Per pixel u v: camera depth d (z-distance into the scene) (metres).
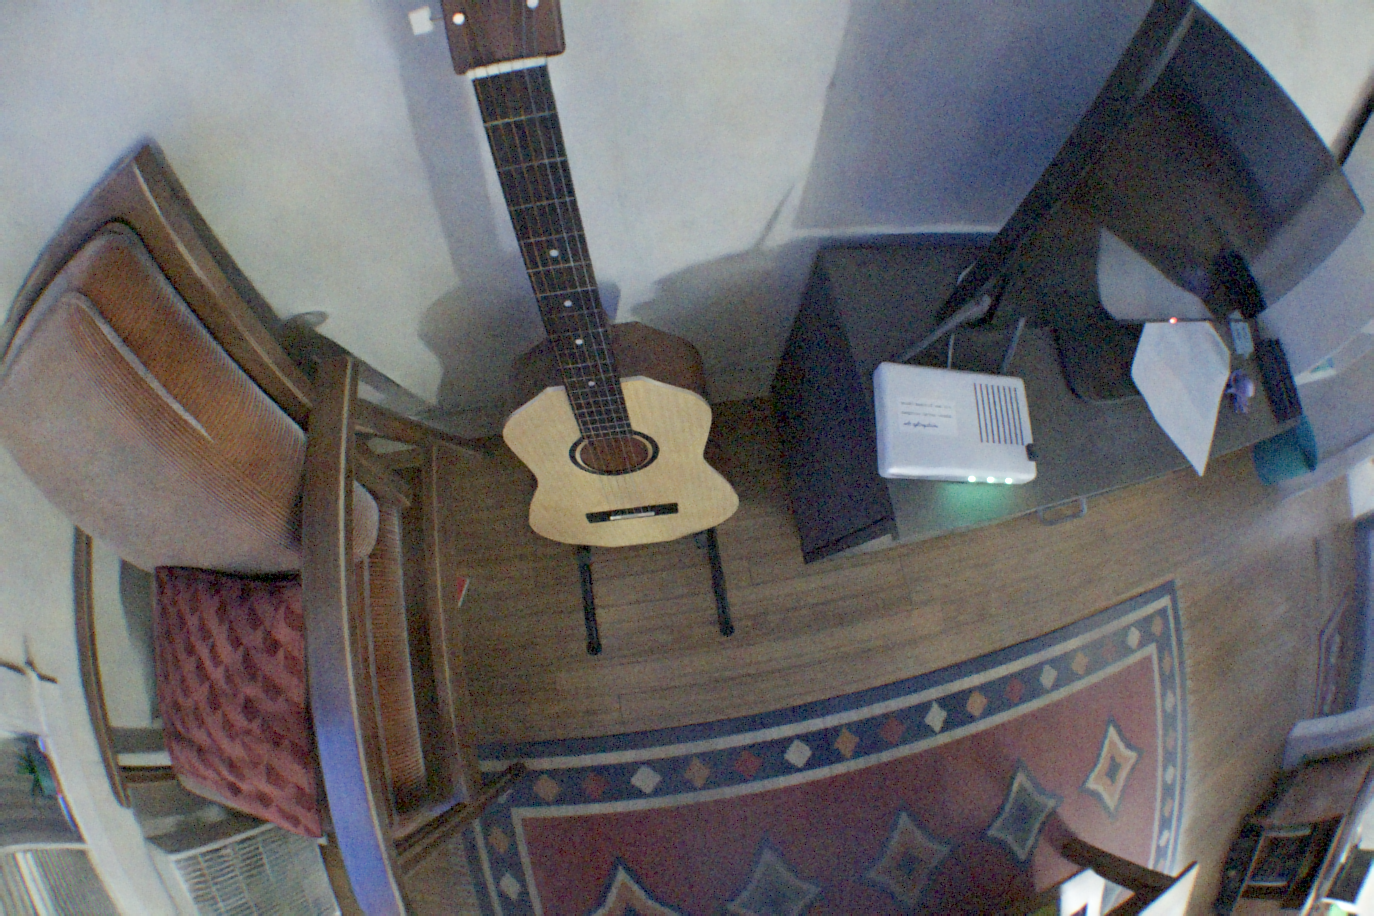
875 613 0.995
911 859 0.835
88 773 0.263
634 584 1.003
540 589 0.995
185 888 0.316
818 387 0.729
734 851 0.846
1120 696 0.926
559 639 0.967
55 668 0.292
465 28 0.218
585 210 0.535
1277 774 0.759
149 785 0.412
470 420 0.989
